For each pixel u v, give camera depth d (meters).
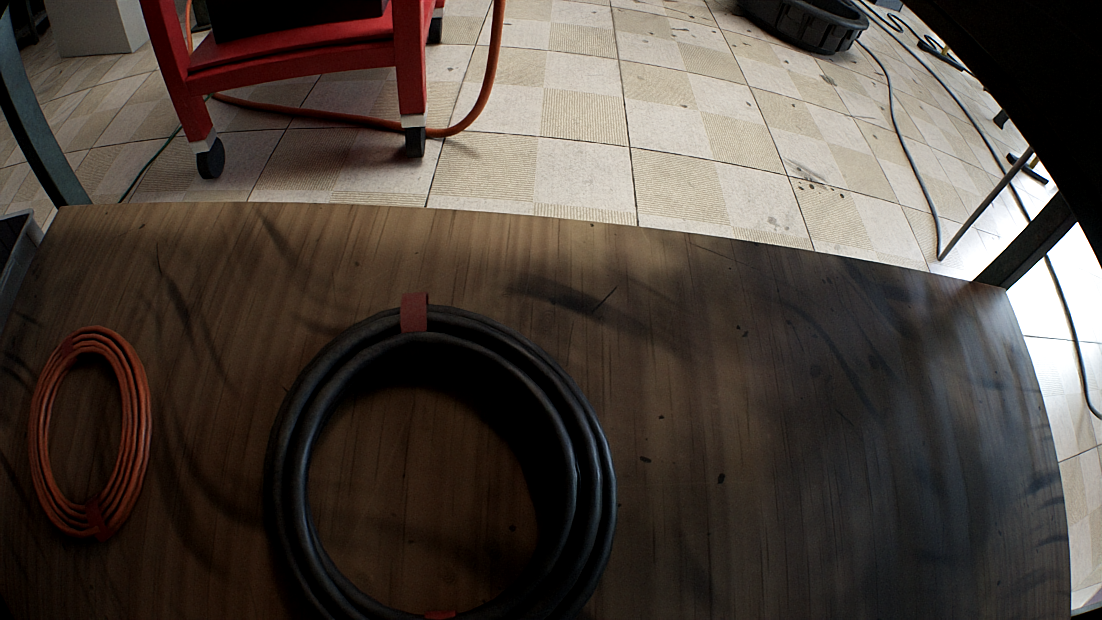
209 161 0.614
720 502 0.314
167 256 0.343
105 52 0.872
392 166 0.713
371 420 0.309
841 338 0.403
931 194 0.943
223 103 0.763
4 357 0.237
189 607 0.207
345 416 0.307
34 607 0.134
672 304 0.394
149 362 0.291
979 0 0.116
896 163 0.975
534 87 0.869
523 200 0.710
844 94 1.110
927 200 0.916
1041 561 0.293
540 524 0.291
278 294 0.345
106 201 0.598
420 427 0.313
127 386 0.263
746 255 0.436
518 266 0.392
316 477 0.281
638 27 1.082
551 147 0.780
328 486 0.279
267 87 0.798
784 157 0.877
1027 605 0.266
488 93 0.647
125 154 0.663
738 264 0.428
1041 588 0.275
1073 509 0.542
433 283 0.372
